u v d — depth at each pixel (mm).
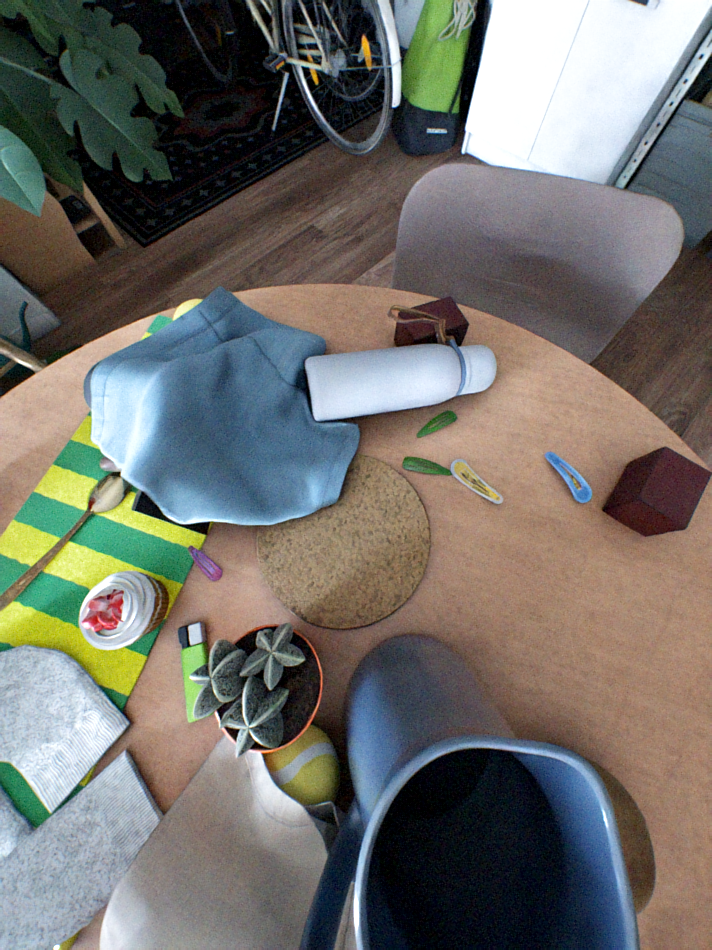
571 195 447
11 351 966
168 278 1506
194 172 1779
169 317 471
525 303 568
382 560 341
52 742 286
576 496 369
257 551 345
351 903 226
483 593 339
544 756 138
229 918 201
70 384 431
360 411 361
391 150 1851
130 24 1890
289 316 471
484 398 421
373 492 367
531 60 1396
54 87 618
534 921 146
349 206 1681
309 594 329
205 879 215
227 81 2005
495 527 363
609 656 318
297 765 241
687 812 277
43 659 306
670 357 1338
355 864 209
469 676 242
